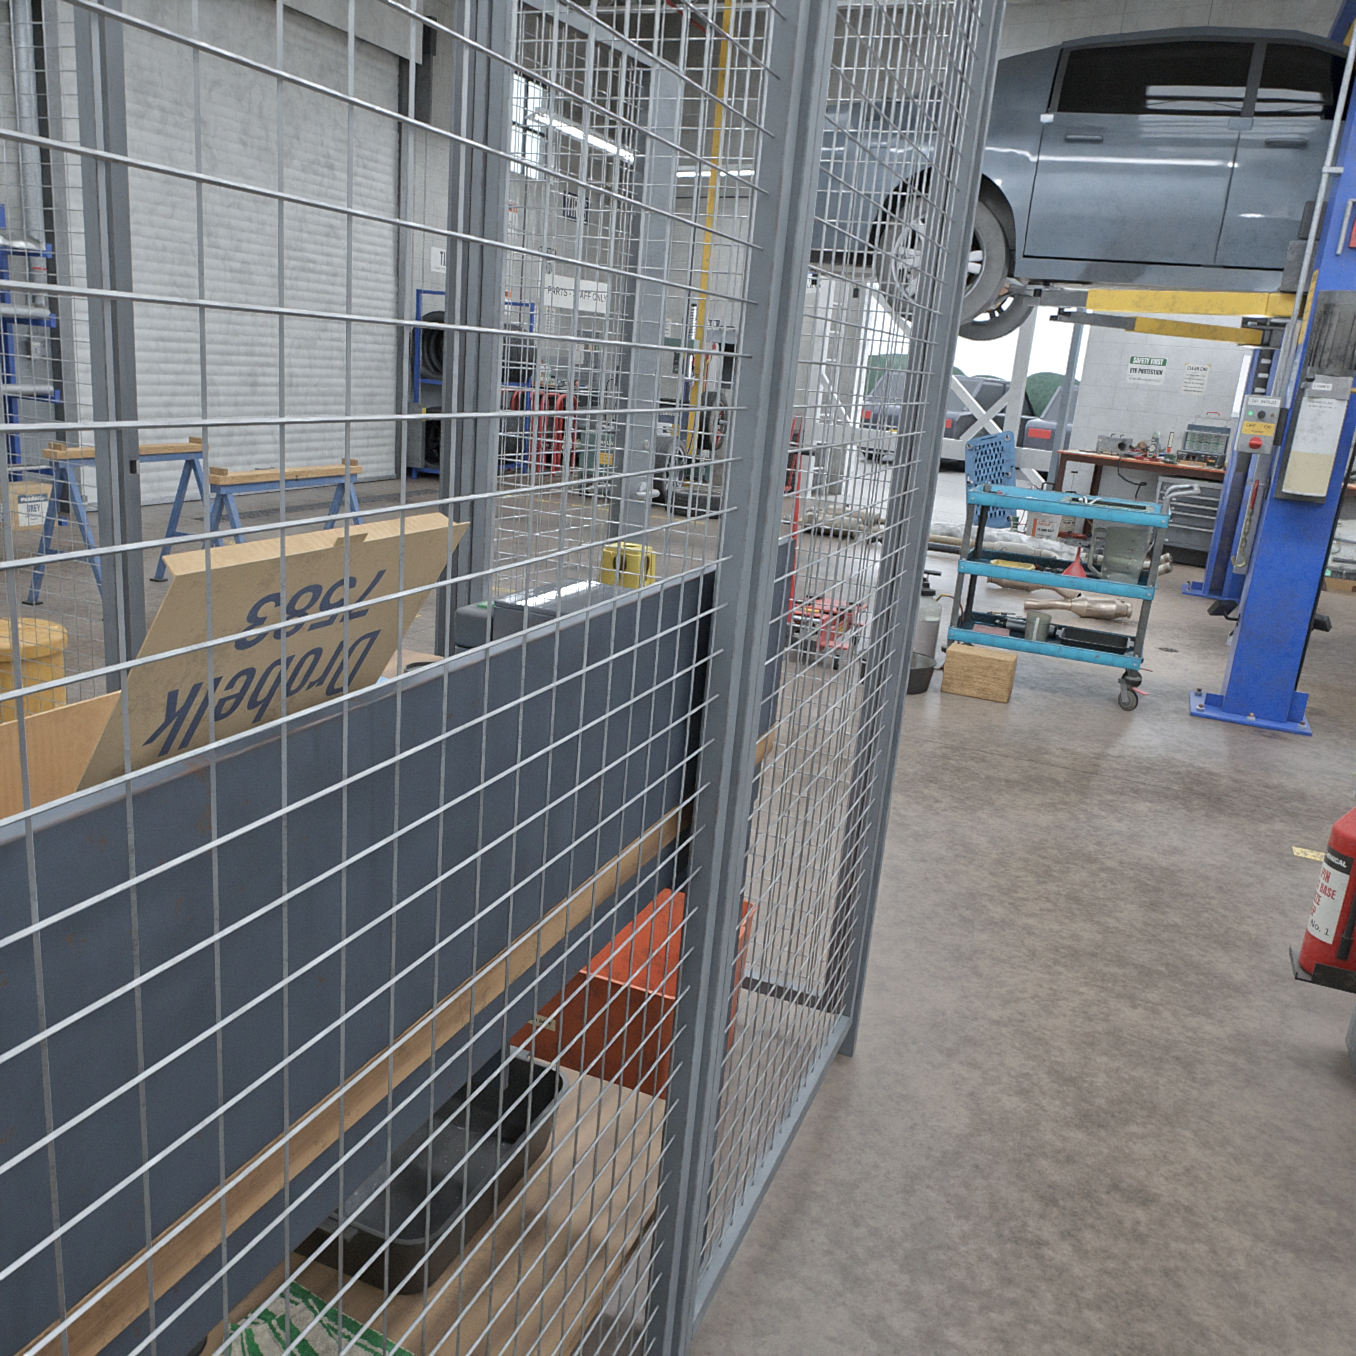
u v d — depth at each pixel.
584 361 14.447
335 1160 0.792
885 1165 2.121
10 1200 0.535
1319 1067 2.560
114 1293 0.609
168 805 0.583
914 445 2.012
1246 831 3.933
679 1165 1.402
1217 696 5.424
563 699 0.982
